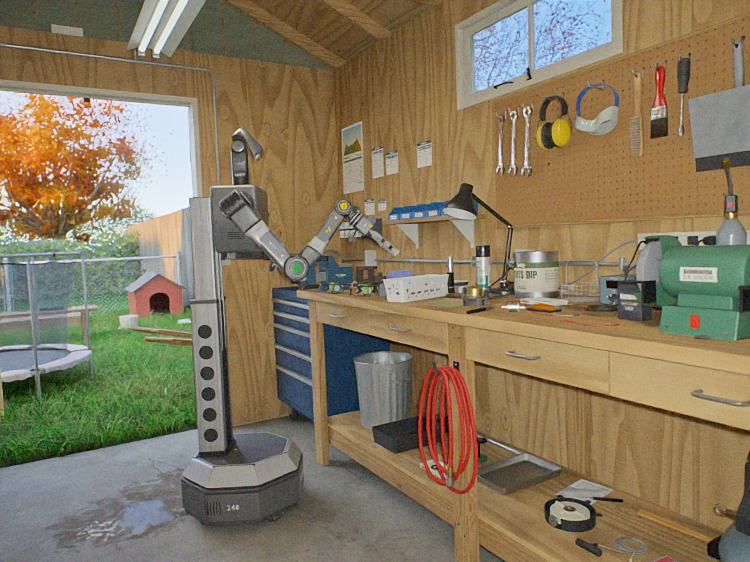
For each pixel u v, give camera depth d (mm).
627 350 1224
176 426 3508
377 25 3303
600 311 1641
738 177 1595
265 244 2127
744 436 1650
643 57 1820
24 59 2874
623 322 1439
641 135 1808
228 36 3494
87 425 3343
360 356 2879
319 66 3816
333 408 3073
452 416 1869
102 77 3060
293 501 2316
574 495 1943
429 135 2886
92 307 6788
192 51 3387
